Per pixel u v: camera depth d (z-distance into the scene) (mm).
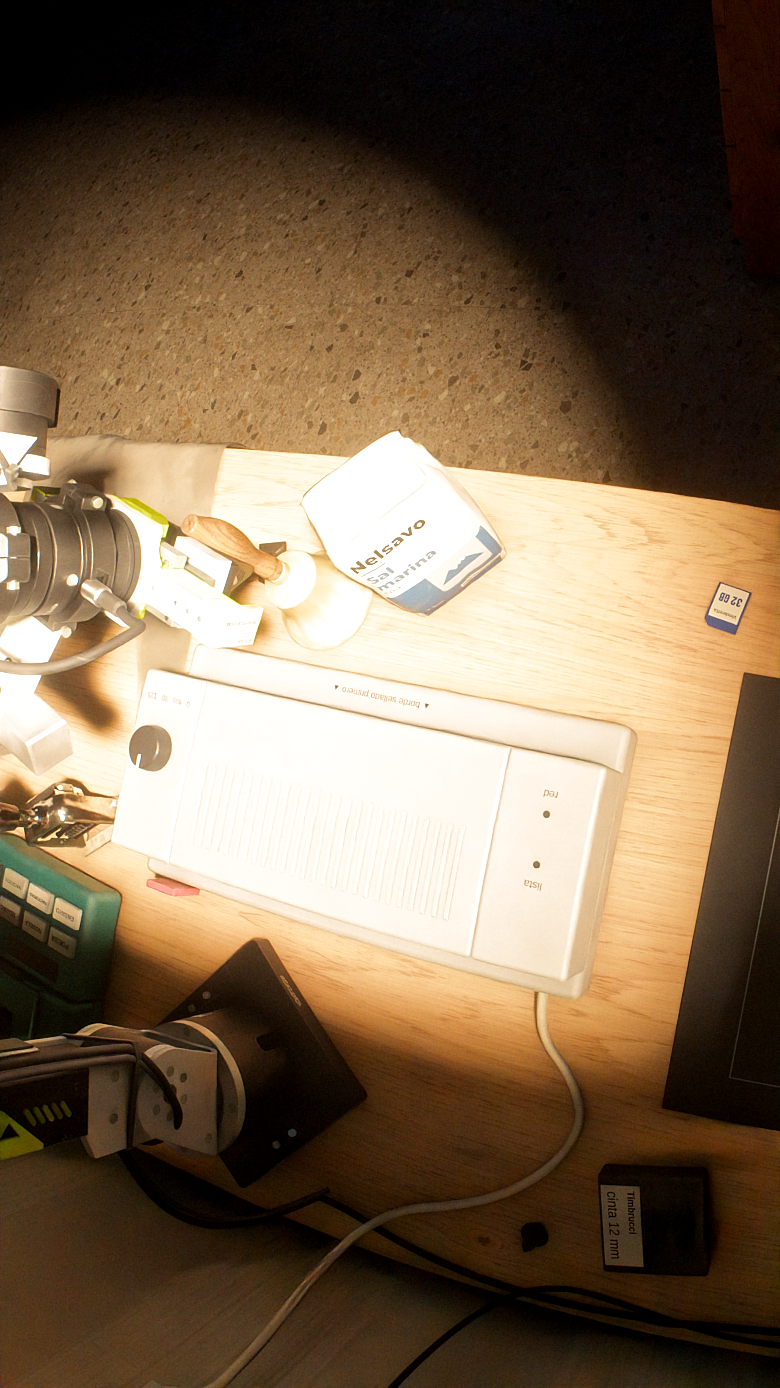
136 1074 336
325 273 1457
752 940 503
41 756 303
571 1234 472
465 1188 478
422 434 1378
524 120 1517
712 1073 489
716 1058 491
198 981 503
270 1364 333
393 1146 483
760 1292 464
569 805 446
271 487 567
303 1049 480
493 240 1454
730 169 1149
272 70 1608
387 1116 487
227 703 460
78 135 1625
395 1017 499
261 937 508
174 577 347
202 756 455
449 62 1569
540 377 1391
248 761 454
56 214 1561
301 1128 470
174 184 1543
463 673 537
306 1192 476
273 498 565
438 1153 482
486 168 1492
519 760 451
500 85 1543
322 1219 473
